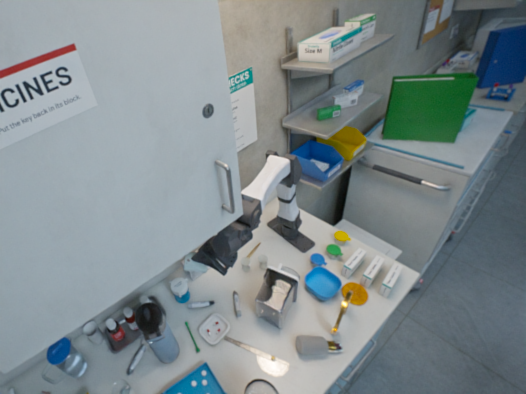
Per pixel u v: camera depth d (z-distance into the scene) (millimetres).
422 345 1256
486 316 1262
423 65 1720
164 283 1038
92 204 415
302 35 982
